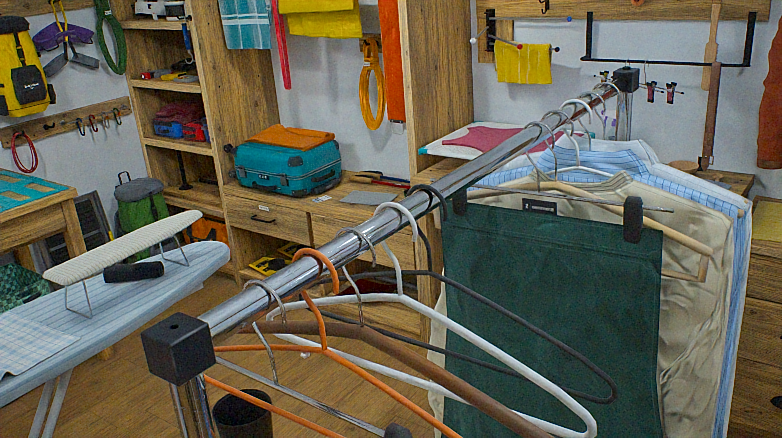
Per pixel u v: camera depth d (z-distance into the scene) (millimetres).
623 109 1144
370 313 3429
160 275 2125
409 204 673
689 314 983
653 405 933
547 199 1048
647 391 929
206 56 3540
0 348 1813
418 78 2830
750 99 2528
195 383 485
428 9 2803
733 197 1004
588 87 2872
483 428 1130
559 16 2815
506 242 978
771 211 2473
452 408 1172
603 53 2786
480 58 3095
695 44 2572
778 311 2288
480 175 768
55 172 3726
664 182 996
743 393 2461
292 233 3558
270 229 3653
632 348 918
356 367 598
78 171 3830
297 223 3507
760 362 2391
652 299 878
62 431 2915
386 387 584
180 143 3881
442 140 2912
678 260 963
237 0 3350
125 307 1974
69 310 1975
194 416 492
